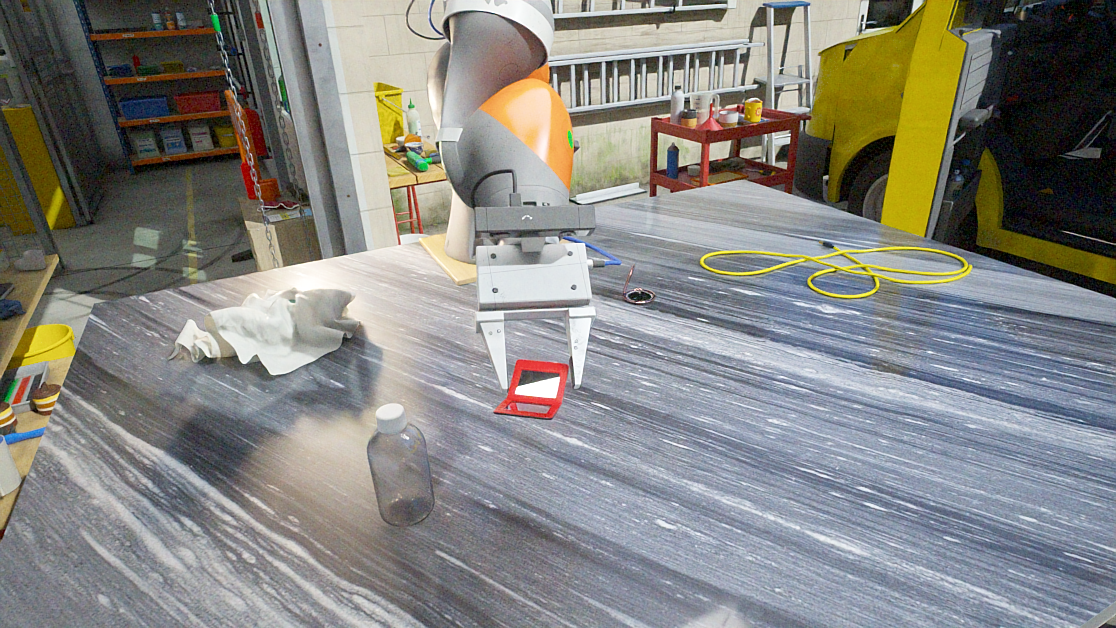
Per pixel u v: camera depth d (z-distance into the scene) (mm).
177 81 6516
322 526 710
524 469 782
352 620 600
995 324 1058
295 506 740
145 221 4882
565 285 699
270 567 661
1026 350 982
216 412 918
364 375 993
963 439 800
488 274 694
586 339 694
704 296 1198
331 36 2297
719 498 724
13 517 742
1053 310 1094
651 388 929
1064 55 2892
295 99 2374
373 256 1454
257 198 2926
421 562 659
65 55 5953
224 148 6629
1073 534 658
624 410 883
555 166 740
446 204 4538
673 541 671
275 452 830
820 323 1085
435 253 1421
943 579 615
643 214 1648
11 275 2253
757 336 1054
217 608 618
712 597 607
